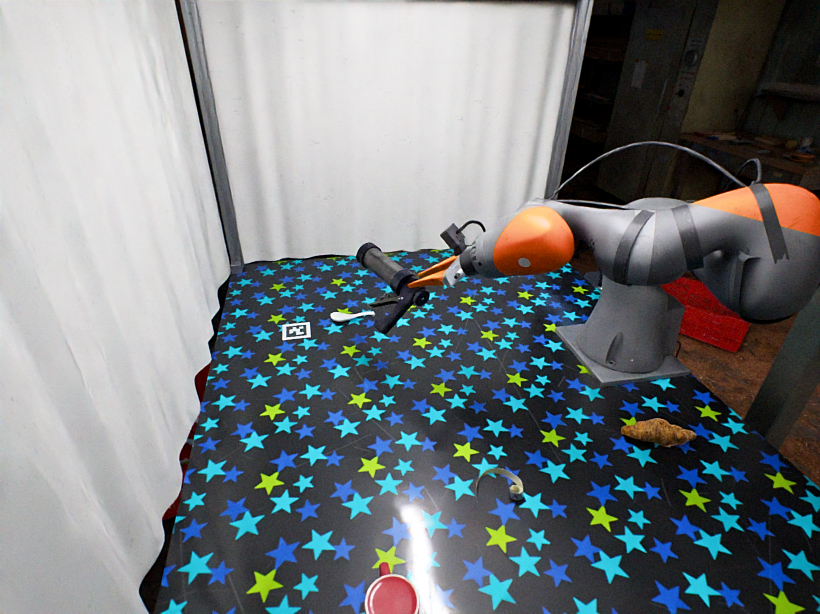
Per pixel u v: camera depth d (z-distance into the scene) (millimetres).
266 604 783
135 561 789
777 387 1578
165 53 1253
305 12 1486
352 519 918
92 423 663
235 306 1575
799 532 913
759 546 887
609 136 4607
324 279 1749
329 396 1213
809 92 3142
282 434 1100
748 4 3380
